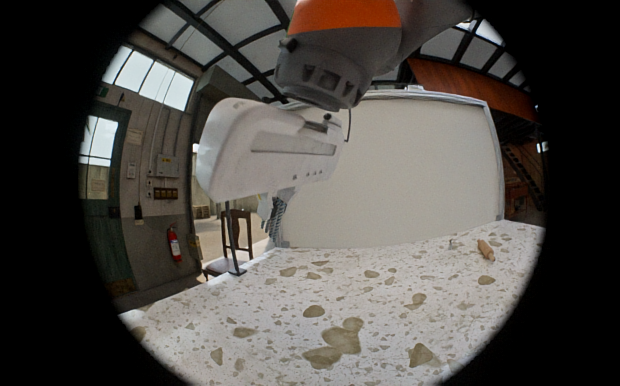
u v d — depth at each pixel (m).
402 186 0.772
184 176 1.797
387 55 0.121
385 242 0.782
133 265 0.686
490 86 1.215
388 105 0.801
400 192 0.774
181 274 1.397
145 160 1.106
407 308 0.256
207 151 0.093
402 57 0.156
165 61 1.031
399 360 0.107
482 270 0.229
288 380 0.095
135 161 0.945
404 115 0.773
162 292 0.858
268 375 0.101
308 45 0.099
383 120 0.810
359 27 0.085
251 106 0.086
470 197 0.622
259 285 0.457
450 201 0.674
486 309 0.094
